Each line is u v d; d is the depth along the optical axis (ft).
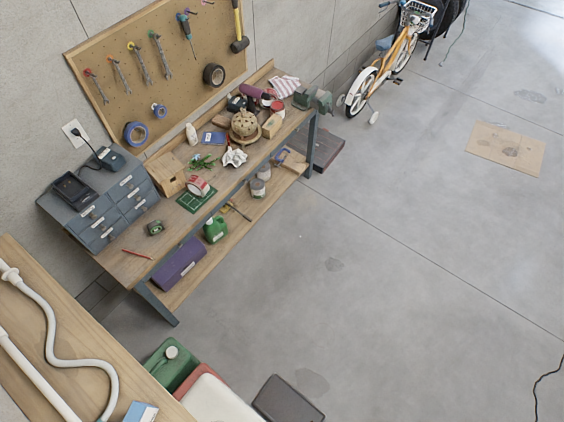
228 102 6.791
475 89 11.415
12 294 3.495
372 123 10.516
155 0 4.658
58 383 3.071
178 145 6.490
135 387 3.051
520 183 9.426
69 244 5.700
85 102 4.622
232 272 8.134
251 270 8.158
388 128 10.519
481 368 7.032
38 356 3.188
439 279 8.018
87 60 4.268
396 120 10.694
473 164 9.778
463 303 7.725
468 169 9.686
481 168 9.702
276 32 7.184
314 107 6.836
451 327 7.455
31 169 4.509
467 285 7.940
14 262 3.676
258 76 7.389
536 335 7.360
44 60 3.956
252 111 6.747
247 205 8.323
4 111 3.902
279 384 6.787
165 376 5.953
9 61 3.689
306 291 7.886
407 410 6.654
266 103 6.960
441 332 7.403
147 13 4.577
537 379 6.922
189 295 7.852
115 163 4.846
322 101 6.510
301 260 8.283
